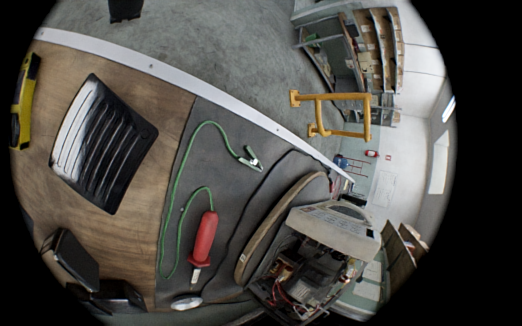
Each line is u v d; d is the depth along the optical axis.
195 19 0.966
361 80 1.577
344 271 0.147
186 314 0.221
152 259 0.193
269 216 0.318
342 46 1.642
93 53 0.108
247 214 0.312
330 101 2.714
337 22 1.241
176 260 0.217
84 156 0.088
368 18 0.766
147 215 0.191
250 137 0.285
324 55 1.900
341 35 1.060
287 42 1.677
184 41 0.967
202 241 0.214
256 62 1.403
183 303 0.214
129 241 0.169
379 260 0.465
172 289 0.213
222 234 0.279
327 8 1.101
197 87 0.213
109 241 0.144
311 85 2.116
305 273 0.225
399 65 0.910
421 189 0.990
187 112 0.215
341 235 0.182
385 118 2.406
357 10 0.797
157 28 0.812
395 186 1.783
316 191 0.429
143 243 0.185
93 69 0.118
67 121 0.072
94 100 0.090
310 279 0.198
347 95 1.173
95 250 0.121
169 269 0.211
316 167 0.496
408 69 0.858
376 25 0.702
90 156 0.094
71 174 0.078
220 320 0.226
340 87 2.395
